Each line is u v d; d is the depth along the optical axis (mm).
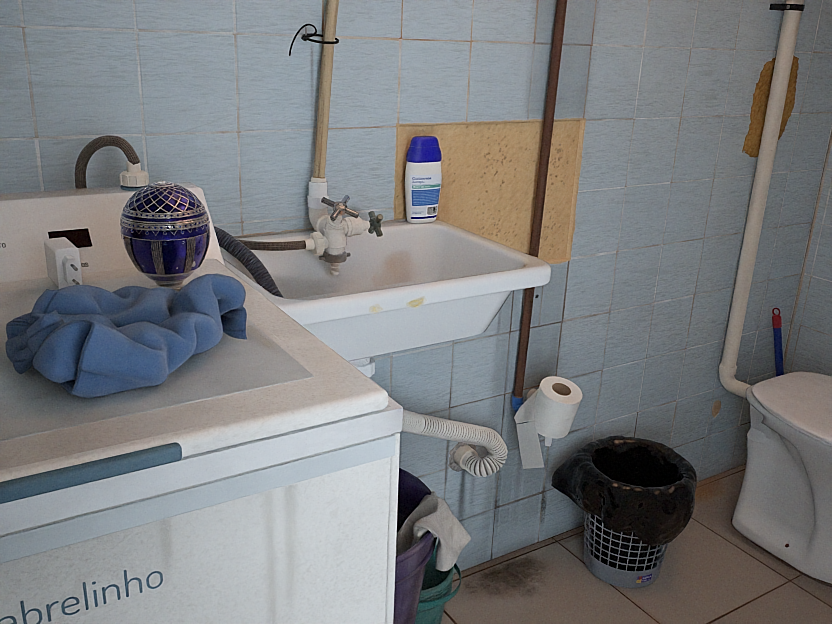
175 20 1208
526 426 1741
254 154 1338
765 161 1987
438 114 1504
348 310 1092
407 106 1463
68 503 605
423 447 1745
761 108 1992
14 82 1121
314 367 775
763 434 2077
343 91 1388
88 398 691
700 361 2190
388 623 832
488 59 1525
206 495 664
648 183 1864
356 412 719
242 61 1280
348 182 1448
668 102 1816
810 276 2306
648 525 1789
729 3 1822
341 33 1353
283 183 1382
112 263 1067
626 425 2103
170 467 642
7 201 1044
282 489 707
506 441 1879
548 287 1796
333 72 1368
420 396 1696
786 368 2415
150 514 642
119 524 630
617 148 1776
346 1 1340
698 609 1842
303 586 754
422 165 1469
